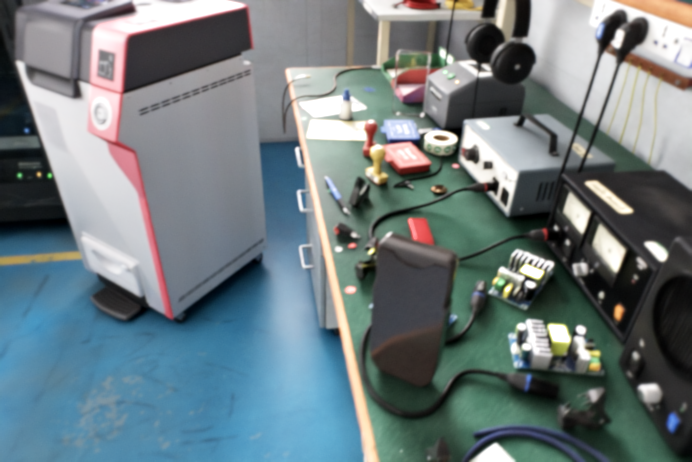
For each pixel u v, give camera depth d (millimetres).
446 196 939
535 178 878
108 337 1616
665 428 558
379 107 1362
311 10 2470
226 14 1395
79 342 1596
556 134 914
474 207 960
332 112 1325
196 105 1408
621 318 672
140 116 1269
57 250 1976
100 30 1207
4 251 1963
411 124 1229
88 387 1459
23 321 1664
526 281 762
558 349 656
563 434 565
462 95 1182
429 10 1795
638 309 638
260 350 1586
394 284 555
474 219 927
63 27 1251
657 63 1144
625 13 703
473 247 857
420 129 1250
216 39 1394
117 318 1685
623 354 633
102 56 1213
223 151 1555
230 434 1348
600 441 565
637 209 713
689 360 521
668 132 1127
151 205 1389
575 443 560
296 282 1853
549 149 918
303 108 1342
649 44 669
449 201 976
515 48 936
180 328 1655
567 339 650
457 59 2285
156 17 1297
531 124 1029
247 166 1672
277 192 2371
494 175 952
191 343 1603
